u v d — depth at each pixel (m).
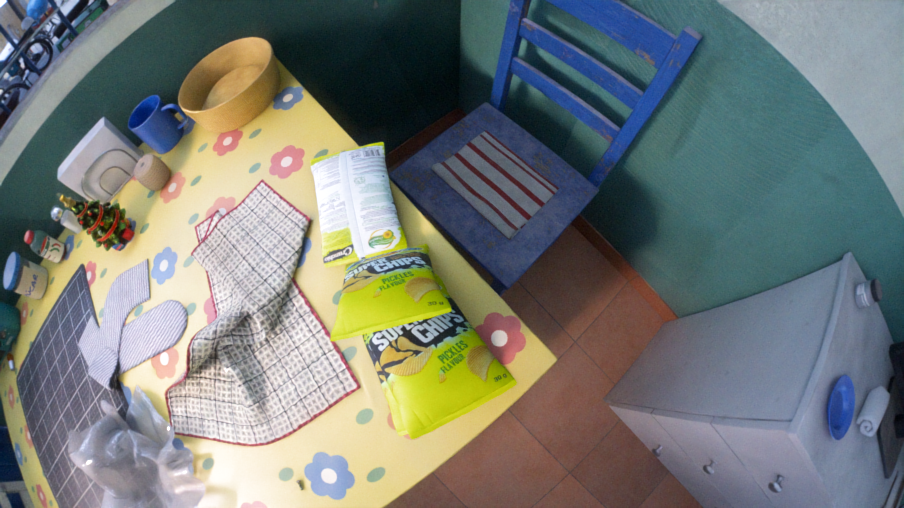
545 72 0.851
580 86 0.787
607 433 0.959
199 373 0.354
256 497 0.300
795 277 0.524
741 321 0.635
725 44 0.412
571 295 1.145
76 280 0.398
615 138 0.656
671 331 0.978
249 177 0.466
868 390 0.249
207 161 0.482
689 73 0.517
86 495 0.247
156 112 0.426
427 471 0.322
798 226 0.468
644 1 0.487
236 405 0.342
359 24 0.738
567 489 0.892
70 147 0.387
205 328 0.341
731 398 0.469
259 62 0.558
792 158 0.416
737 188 0.573
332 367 0.364
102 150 0.396
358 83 0.899
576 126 0.901
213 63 0.514
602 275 1.170
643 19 0.437
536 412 0.999
